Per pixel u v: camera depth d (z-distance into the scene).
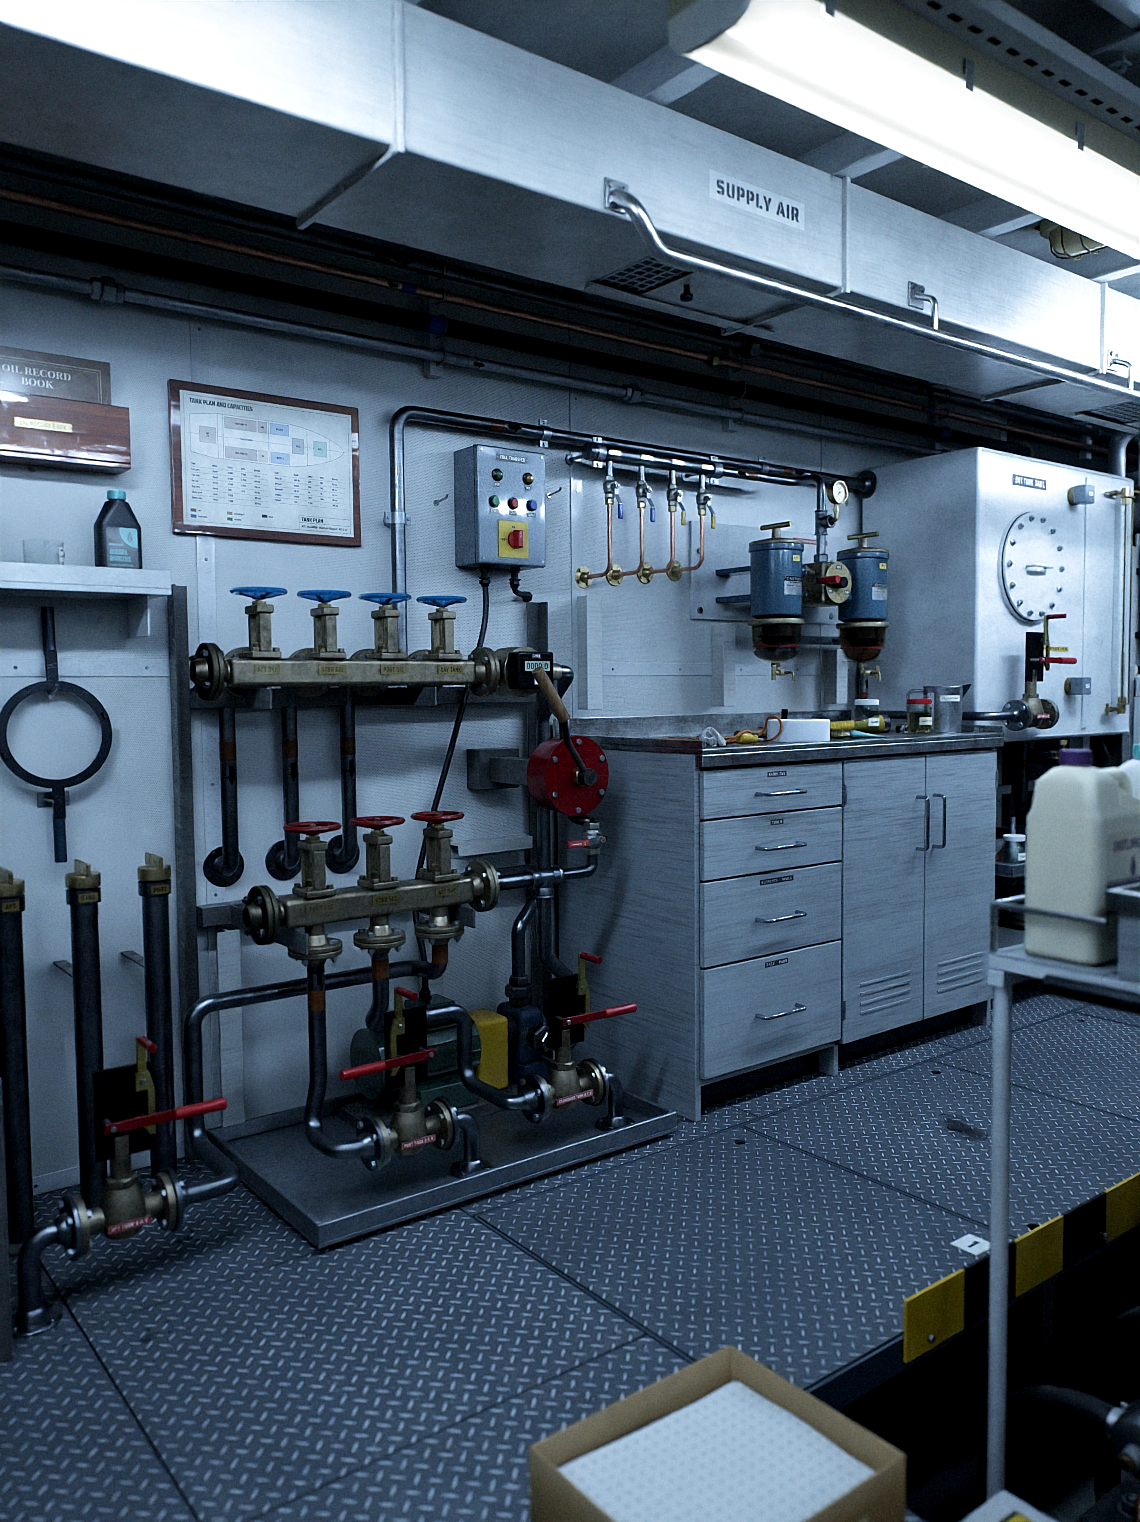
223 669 2.166
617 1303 1.857
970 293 2.564
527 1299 1.871
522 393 2.906
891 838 2.995
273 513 2.499
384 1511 1.392
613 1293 1.887
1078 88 1.860
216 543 2.441
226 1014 2.423
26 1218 2.058
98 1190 2.132
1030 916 1.597
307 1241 2.074
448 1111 2.246
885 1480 1.299
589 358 2.940
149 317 2.337
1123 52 1.841
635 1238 2.075
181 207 2.300
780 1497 1.300
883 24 1.599
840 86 1.624
